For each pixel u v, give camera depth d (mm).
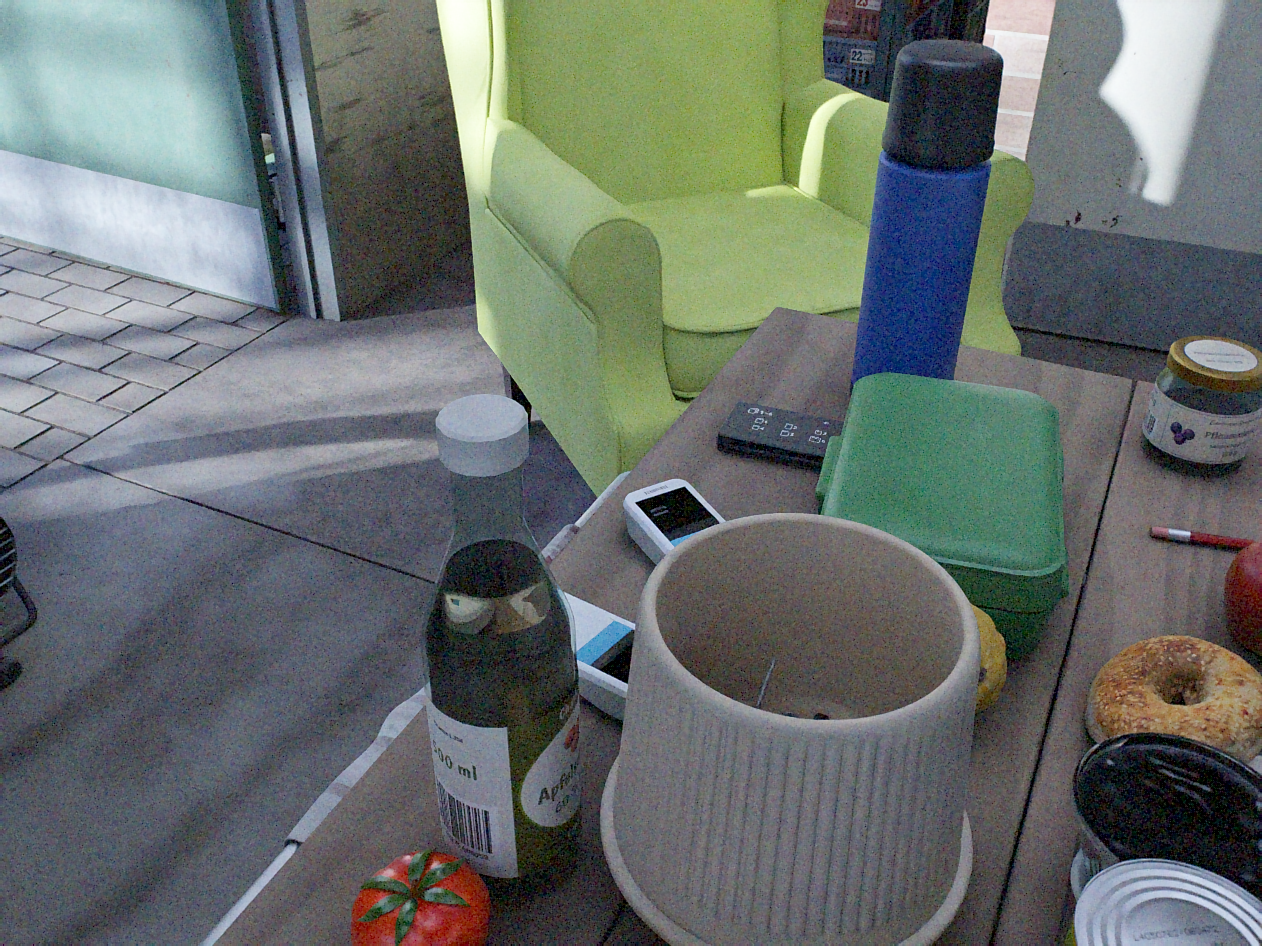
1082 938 401
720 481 814
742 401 877
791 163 2201
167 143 2590
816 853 443
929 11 3938
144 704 1659
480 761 474
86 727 1622
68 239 2929
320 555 1949
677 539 719
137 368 2490
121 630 1790
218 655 1745
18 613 1823
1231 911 410
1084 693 642
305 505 2070
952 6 4248
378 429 2286
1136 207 2417
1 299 2777
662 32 2045
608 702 619
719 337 1630
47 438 2256
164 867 1428
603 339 1623
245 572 1910
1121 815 497
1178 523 775
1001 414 746
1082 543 756
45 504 2069
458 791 490
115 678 1703
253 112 2456
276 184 2551
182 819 1489
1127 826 493
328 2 2380
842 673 570
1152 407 830
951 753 450
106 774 1551
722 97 2123
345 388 2421
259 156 2504
